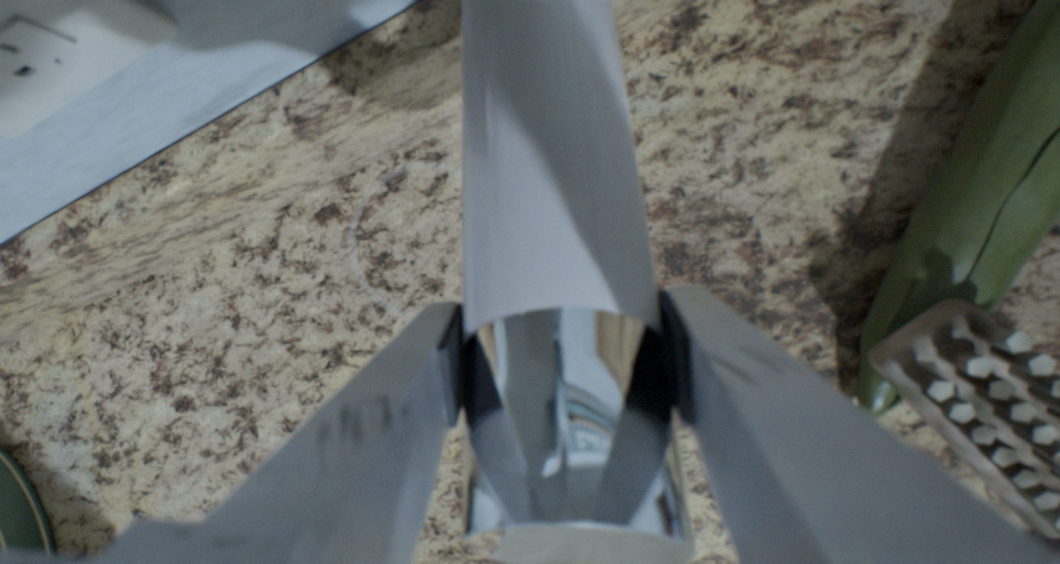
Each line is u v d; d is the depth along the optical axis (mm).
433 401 138
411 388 121
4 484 446
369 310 372
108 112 257
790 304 297
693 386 129
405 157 363
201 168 296
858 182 287
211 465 411
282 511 86
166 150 303
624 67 321
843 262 289
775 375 103
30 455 466
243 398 402
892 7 282
